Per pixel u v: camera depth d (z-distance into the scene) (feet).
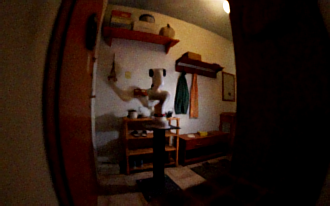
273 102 1.866
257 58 2.098
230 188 1.198
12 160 0.456
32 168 0.669
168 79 7.314
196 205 0.992
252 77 2.251
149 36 6.051
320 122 0.253
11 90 0.486
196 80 7.687
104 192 4.039
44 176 0.832
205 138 6.938
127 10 6.089
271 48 1.791
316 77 1.131
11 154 0.457
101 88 5.897
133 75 6.507
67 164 1.424
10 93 0.478
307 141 0.252
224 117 8.640
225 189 1.194
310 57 1.171
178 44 7.488
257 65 2.118
